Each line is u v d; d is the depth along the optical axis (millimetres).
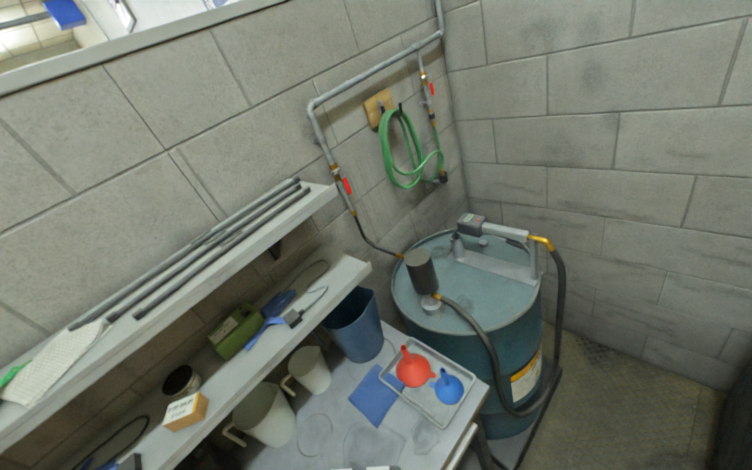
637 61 927
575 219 1373
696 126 925
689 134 946
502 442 1451
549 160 1292
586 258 1455
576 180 1266
